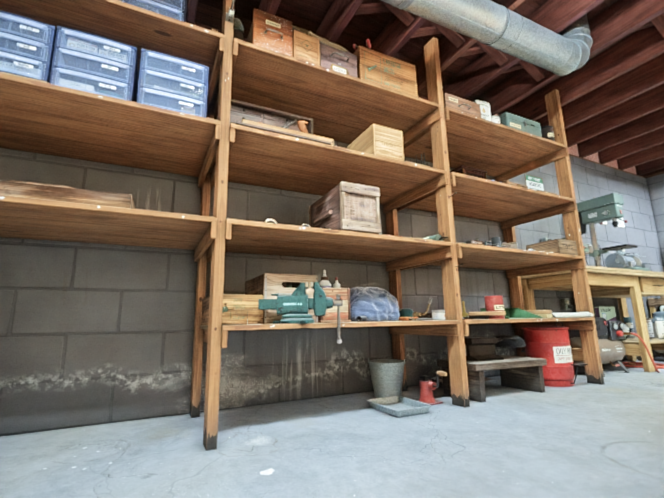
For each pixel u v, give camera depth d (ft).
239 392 6.306
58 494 3.162
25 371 5.092
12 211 4.050
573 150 12.897
